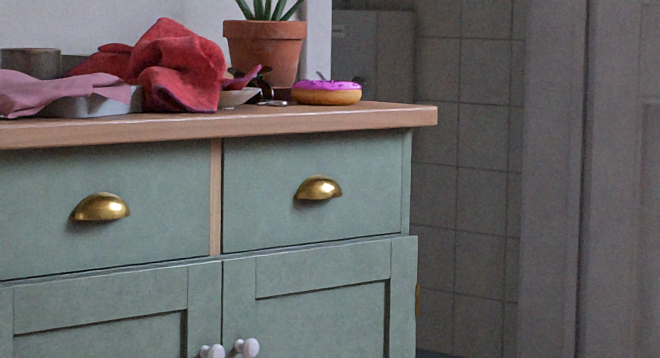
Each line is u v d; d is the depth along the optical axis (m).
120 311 2.167
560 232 3.605
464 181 3.946
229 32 2.567
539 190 3.636
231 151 2.304
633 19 3.379
